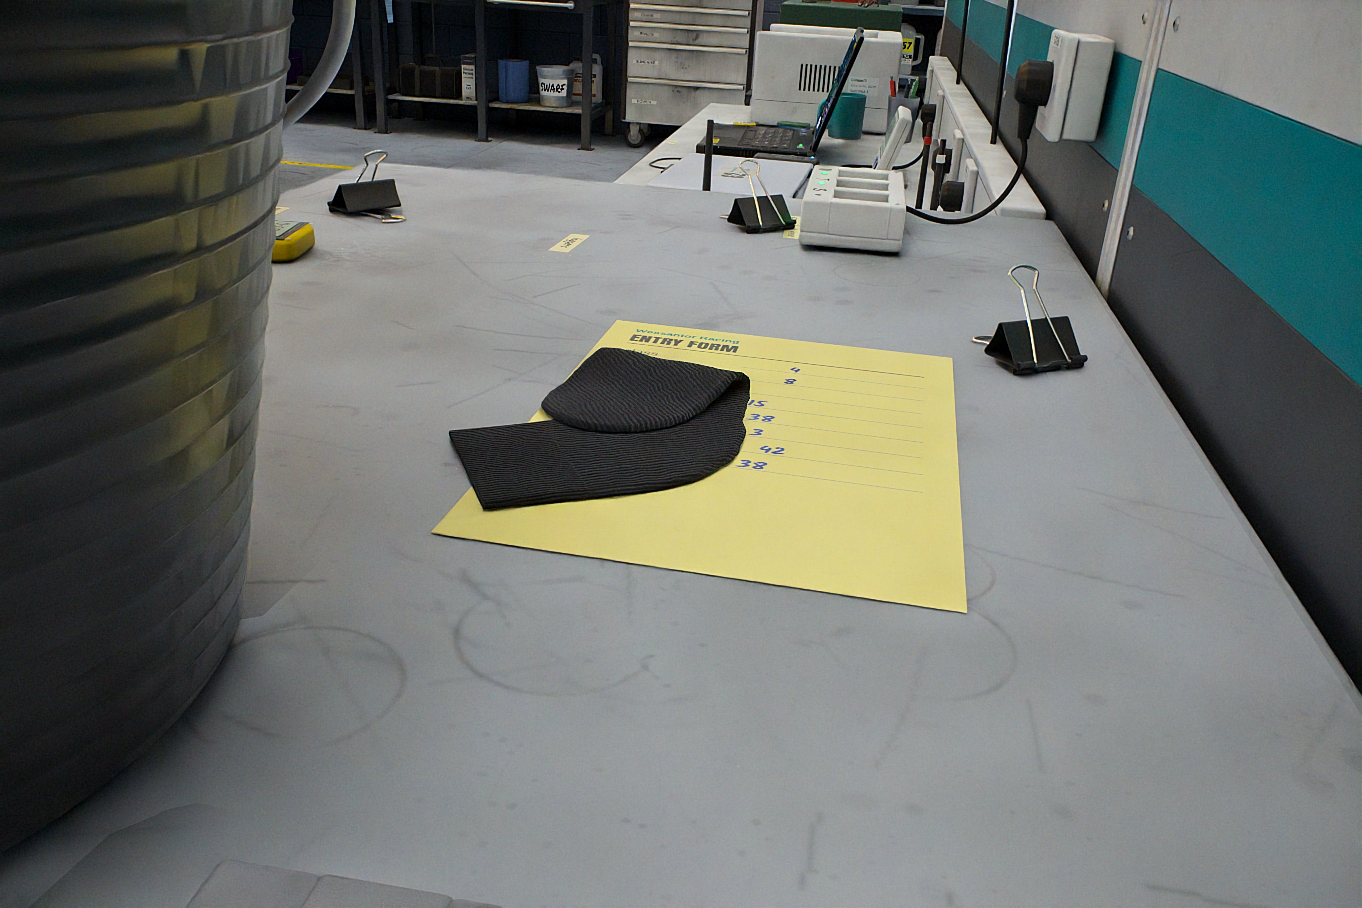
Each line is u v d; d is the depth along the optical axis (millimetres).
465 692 354
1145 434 583
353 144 6434
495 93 7169
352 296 731
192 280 261
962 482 517
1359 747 352
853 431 565
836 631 397
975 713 358
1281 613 425
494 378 608
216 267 271
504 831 299
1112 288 836
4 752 260
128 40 218
